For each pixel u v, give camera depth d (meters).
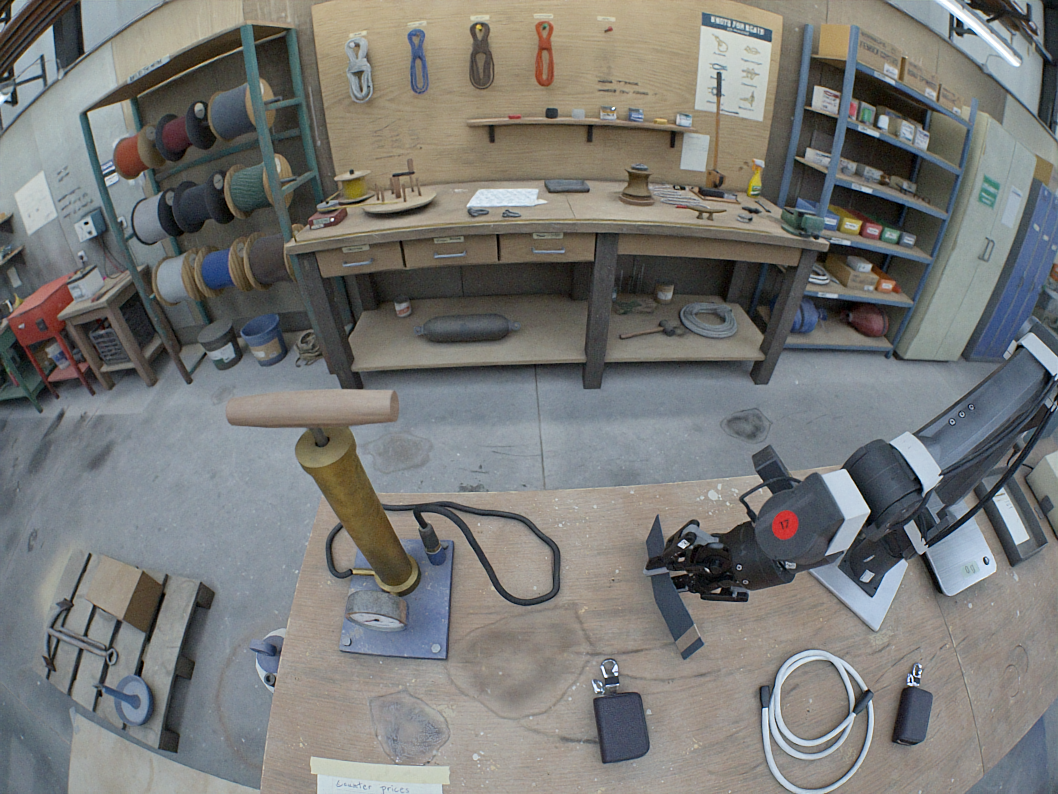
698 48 1.511
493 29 1.488
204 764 0.813
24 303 1.787
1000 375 0.229
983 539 0.441
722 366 2.290
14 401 2.296
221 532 1.528
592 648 0.460
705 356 2.039
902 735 0.276
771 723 0.354
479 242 1.606
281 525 1.576
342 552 0.559
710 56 1.533
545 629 0.481
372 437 1.946
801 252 1.614
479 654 0.458
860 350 2.430
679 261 2.402
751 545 0.356
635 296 2.490
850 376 2.217
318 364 2.389
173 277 1.849
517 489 1.720
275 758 0.335
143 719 0.762
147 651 1.005
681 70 1.605
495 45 1.547
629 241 1.620
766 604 0.478
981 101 1.222
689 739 0.363
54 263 1.944
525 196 1.773
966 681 0.302
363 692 0.415
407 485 1.741
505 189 1.877
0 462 1.699
